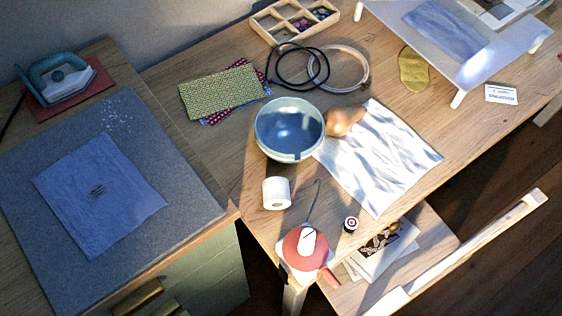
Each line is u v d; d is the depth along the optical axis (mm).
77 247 707
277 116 976
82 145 796
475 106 1040
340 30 1149
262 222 893
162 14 1009
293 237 819
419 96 1051
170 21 1039
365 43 1129
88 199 742
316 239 818
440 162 966
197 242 739
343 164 957
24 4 798
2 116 837
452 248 1193
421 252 1186
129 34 993
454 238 1206
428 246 1194
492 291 1587
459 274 1614
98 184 755
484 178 1804
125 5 930
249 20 1134
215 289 1120
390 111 1026
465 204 1748
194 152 807
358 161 963
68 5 851
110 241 710
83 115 827
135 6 948
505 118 1025
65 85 831
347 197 923
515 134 1909
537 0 1109
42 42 875
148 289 790
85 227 720
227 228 844
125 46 1011
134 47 1029
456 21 1063
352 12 1181
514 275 1616
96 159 780
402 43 1131
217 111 1012
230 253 973
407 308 1553
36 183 754
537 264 1637
